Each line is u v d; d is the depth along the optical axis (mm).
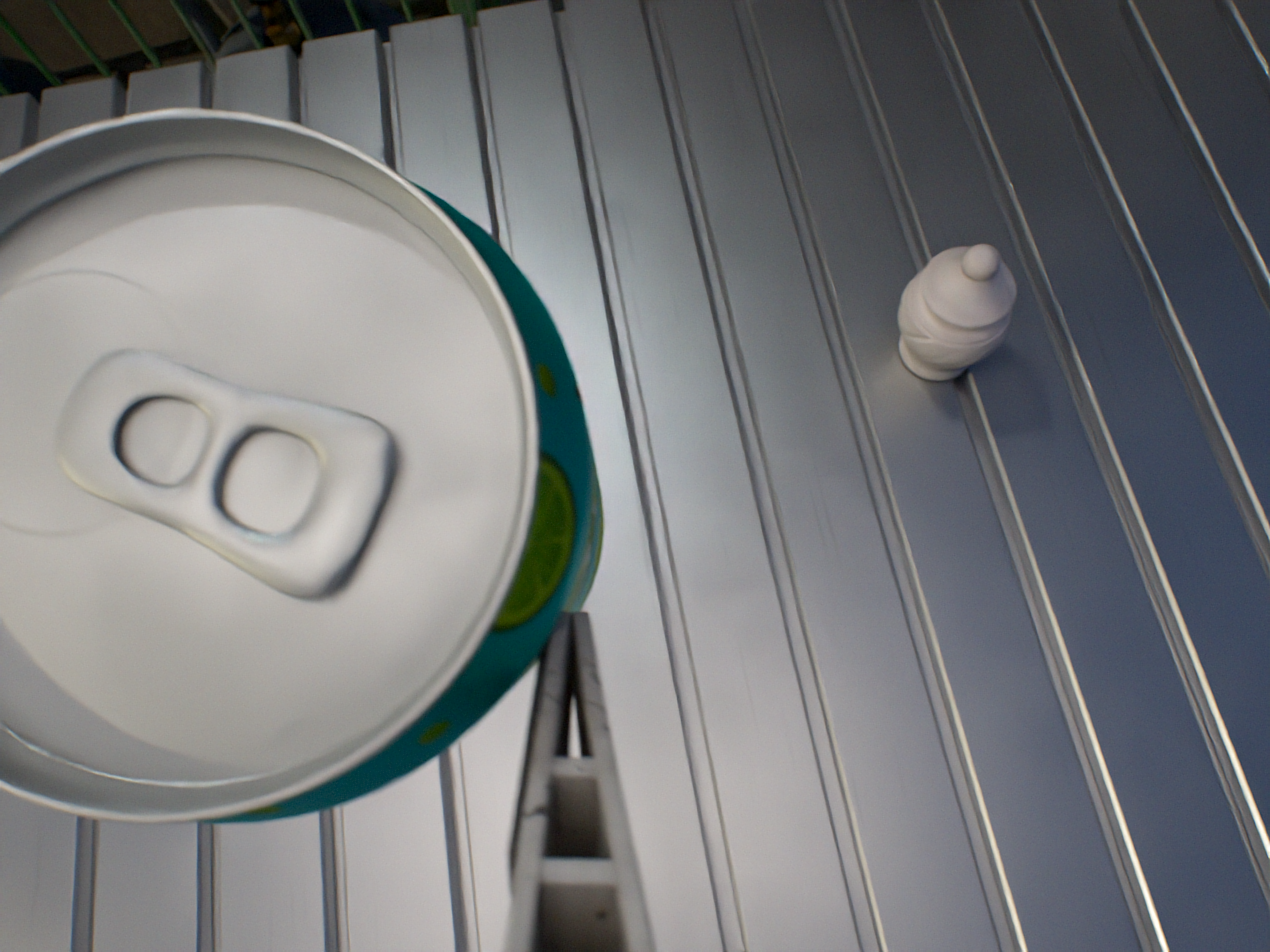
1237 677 408
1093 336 472
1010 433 456
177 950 394
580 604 150
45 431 78
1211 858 383
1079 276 485
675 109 556
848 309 486
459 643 74
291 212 81
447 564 78
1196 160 517
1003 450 453
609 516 453
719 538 446
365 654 77
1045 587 428
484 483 79
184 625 76
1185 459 446
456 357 80
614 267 511
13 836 415
